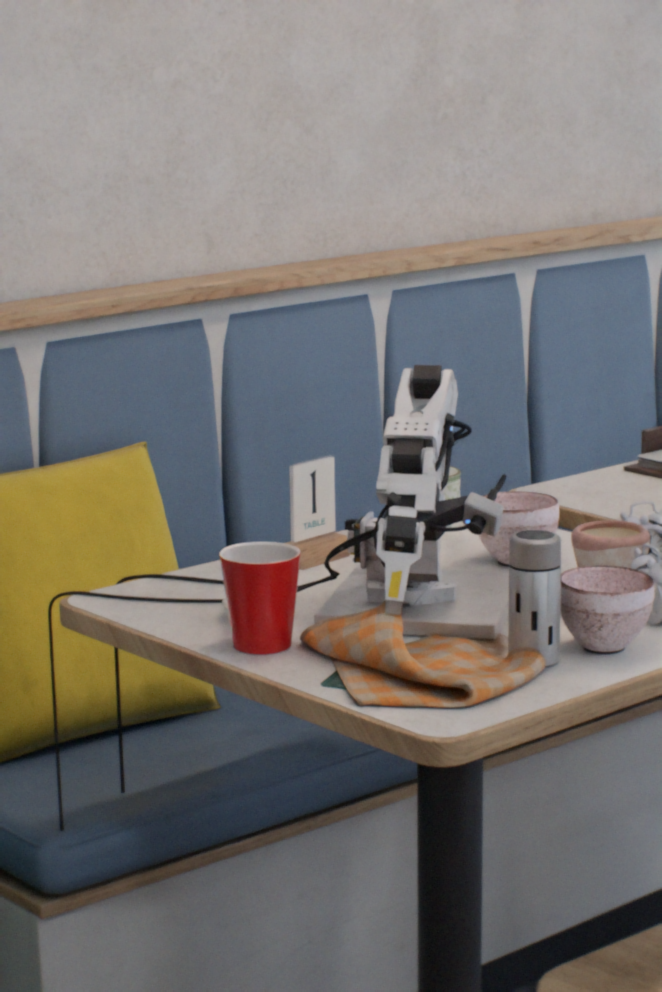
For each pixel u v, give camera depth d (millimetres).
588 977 2109
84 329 2860
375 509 3214
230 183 3051
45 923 2454
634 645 2183
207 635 2237
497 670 2106
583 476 2877
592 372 3486
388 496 2151
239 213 3071
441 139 3295
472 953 2407
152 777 2621
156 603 2348
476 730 1957
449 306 3274
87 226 2909
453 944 2395
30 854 2444
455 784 2350
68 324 2842
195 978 2616
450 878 2376
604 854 3078
